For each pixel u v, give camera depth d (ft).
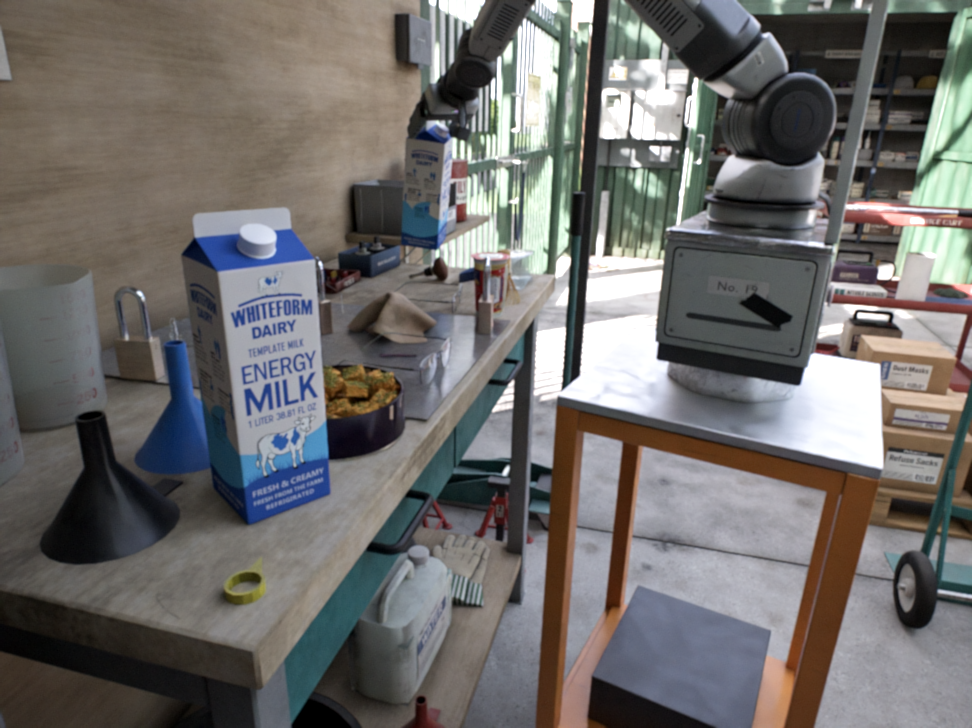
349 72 5.374
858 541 2.670
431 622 4.446
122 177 3.271
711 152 25.090
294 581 1.687
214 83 3.837
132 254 3.388
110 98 3.149
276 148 4.508
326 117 5.103
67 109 2.934
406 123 6.623
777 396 3.130
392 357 3.233
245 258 1.718
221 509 1.985
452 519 7.159
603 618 4.822
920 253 9.517
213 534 1.866
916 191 18.487
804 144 2.905
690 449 2.906
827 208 9.410
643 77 19.267
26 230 2.811
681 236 2.894
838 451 2.666
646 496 7.691
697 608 4.398
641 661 3.955
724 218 3.083
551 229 17.099
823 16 22.642
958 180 16.677
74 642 1.637
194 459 2.201
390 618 4.162
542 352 12.360
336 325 3.702
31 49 2.741
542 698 3.790
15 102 2.701
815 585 4.101
